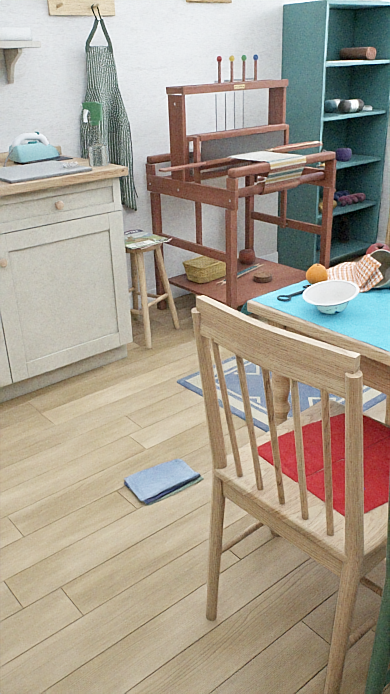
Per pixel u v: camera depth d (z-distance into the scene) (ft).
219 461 4.538
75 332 8.772
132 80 10.048
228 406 4.160
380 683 3.750
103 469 7.091
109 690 4.608
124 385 8.894
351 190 14.070
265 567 5.657
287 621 5.112
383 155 13.180
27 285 8.069
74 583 5.561
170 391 8.689
